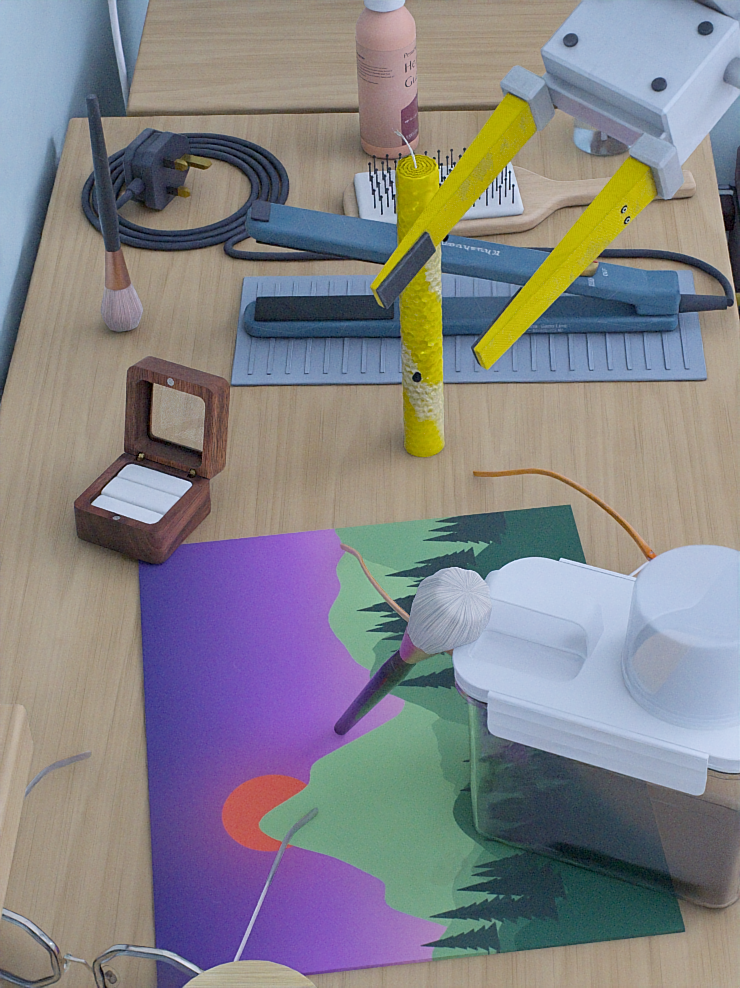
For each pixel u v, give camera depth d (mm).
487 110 1622
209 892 1075
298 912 1064
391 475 1307
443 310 1399
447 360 1383
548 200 1497
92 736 1159
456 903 1064
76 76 1736
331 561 1249
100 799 1126
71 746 1154
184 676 1185
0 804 656
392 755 1137
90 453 1333
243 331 1414
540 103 883
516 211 1481
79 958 1051
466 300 1406
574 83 876
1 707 685
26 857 1099
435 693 1169
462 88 1632
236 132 1599
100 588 1243
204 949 1049
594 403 1350
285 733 1152
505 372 1372
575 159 1555
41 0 1595
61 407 1367
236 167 1564
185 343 1411
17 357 1407
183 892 1075
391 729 1151
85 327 1428
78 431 1349
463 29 1697
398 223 1214
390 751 1139
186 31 1711
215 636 1207
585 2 878
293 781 1126
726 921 1053
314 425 1344
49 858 1098
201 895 1074
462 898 1066
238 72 1662
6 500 1303
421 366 1272
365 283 1446
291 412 1355
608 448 1318
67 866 1094
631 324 1389
